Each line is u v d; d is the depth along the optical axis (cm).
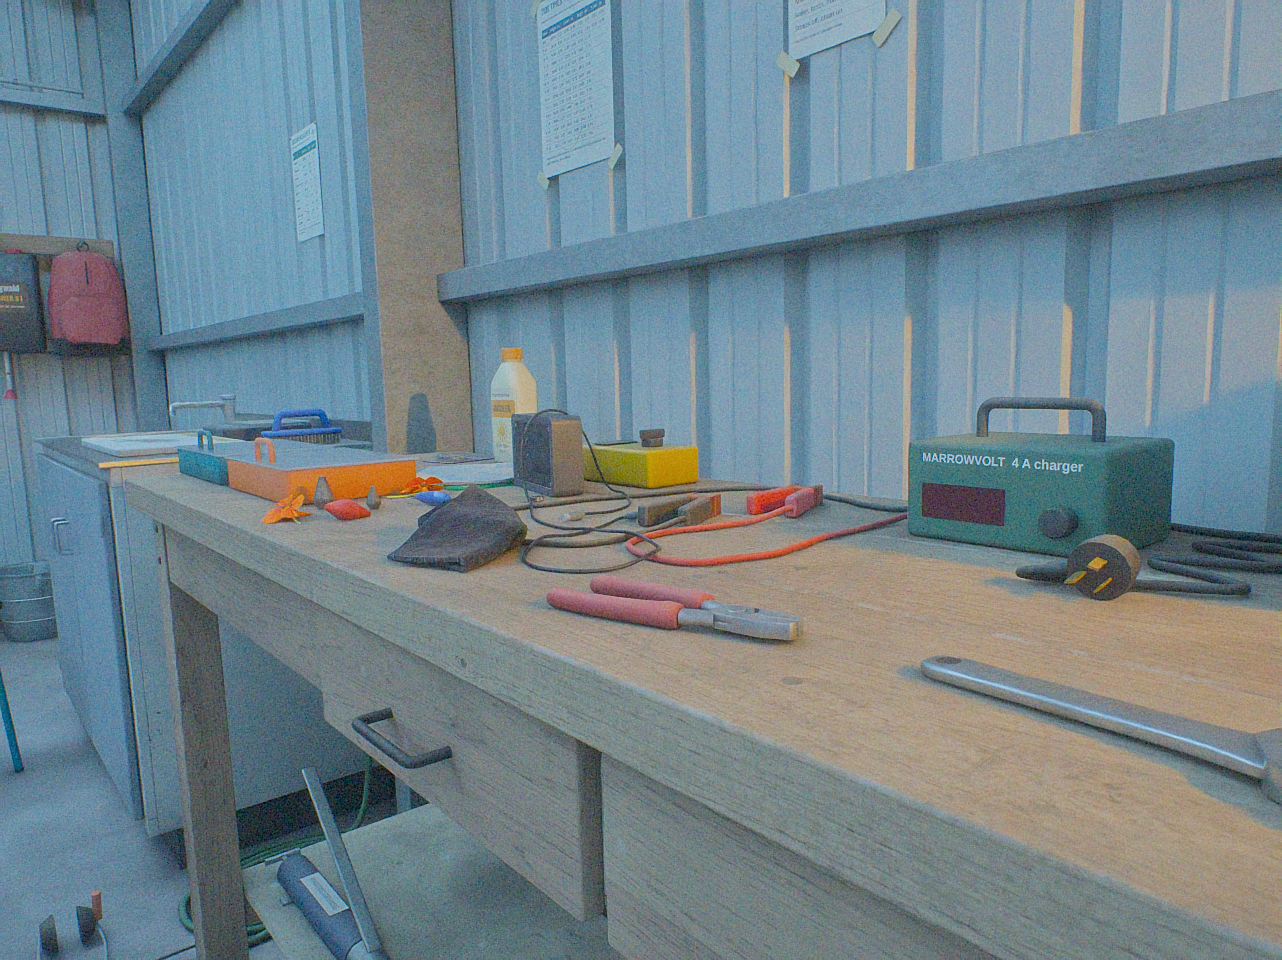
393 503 107.0
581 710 46.4
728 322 128.7
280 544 83.3
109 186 401.6
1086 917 26.4
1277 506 79.7
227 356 329.1
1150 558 63.7
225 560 112.1
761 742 36.4
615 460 117.8
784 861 38.1
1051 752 34.2
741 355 127.3
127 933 170.3
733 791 38.0
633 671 44.7
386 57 171.0
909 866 31.2
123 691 183.7
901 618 52.8
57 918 175.7
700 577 64.6
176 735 146.8
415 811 176.7
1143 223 84.9
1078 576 55.0
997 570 64.4
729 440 131.0
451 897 147.2
